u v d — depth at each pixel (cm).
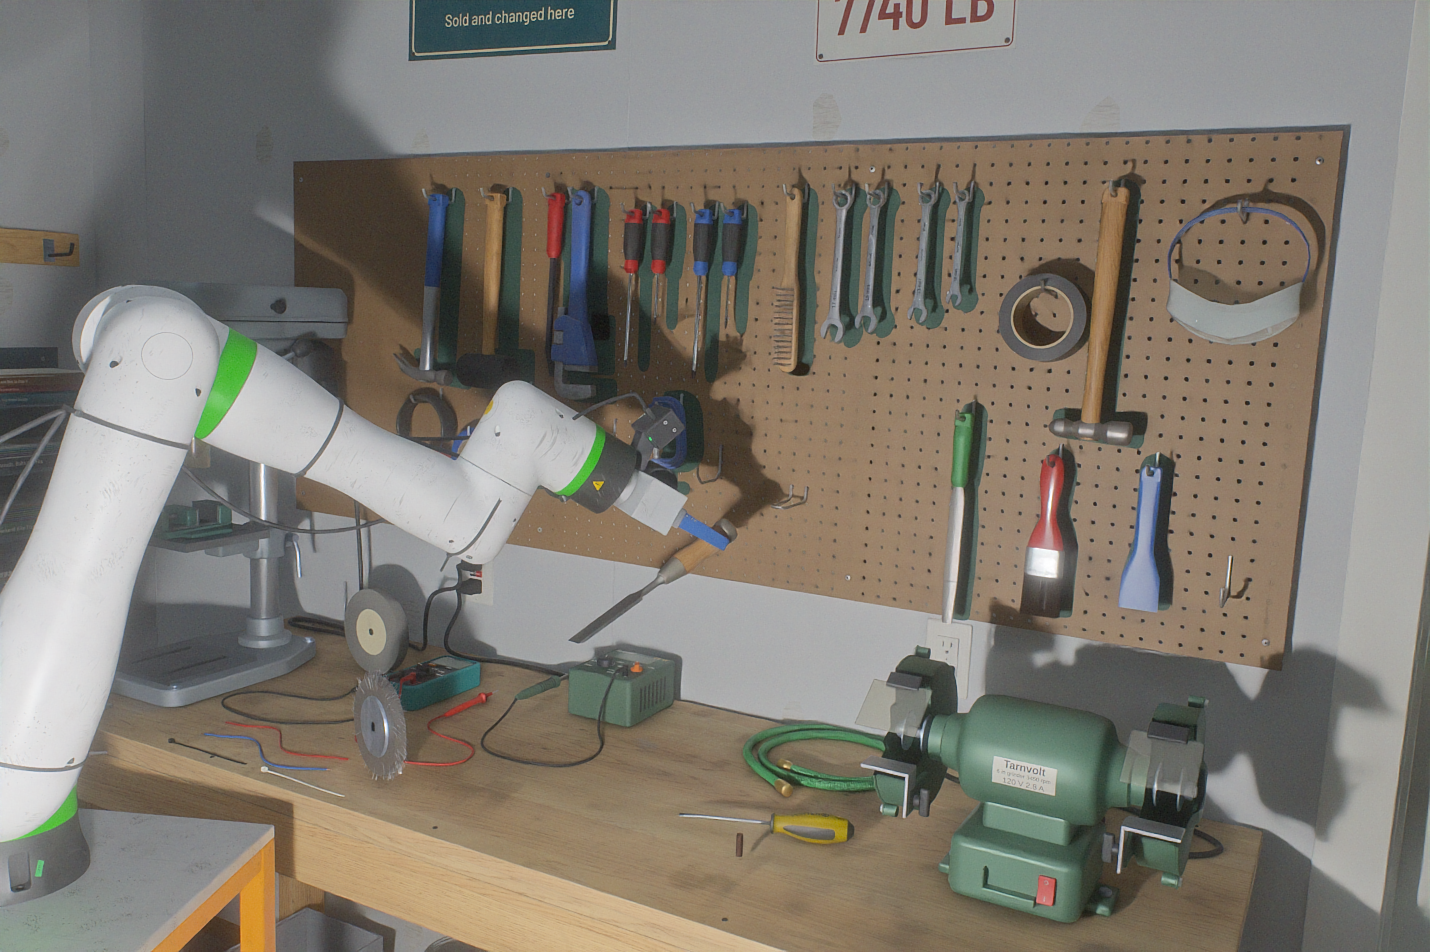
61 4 252.7
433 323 210.2
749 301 185.8
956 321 170.3
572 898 136.5
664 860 142.4
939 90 170.5
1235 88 152.2
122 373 106.8
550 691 202.2
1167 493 158.9
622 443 154.5
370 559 234.4
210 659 199.9
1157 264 156.6
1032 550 162.9
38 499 244.6
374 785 160.5
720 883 137.3
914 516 176.5
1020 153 163.6
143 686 188.1
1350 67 145.9
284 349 204.8
